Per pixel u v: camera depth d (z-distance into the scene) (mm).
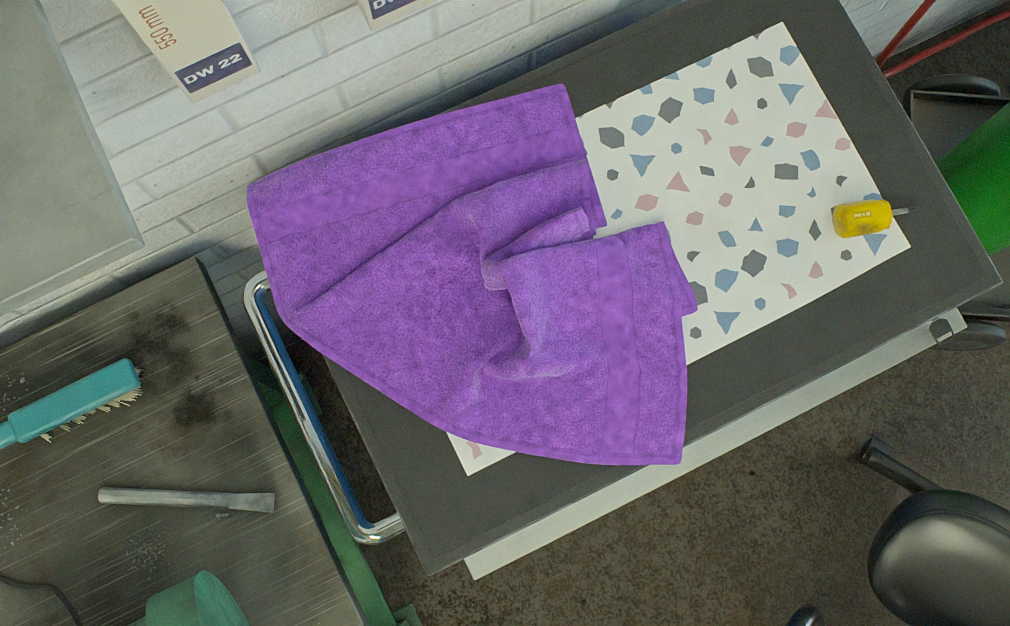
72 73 895
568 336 1173
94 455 1299
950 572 1730
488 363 1165
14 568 1276
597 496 1209
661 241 1191
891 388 2159
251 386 1315
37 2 769
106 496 1274
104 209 729
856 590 2090
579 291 1171
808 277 1196
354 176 1211
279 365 1257
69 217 728
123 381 1249
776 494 2122
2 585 1272
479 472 1159
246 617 1267
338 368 1181
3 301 718
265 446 1302
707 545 2105
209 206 1305
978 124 2110
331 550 1293
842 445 2139
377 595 1893
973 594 1730
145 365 1319
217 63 935
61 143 737
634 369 1174
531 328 1135
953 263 1200
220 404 1311
